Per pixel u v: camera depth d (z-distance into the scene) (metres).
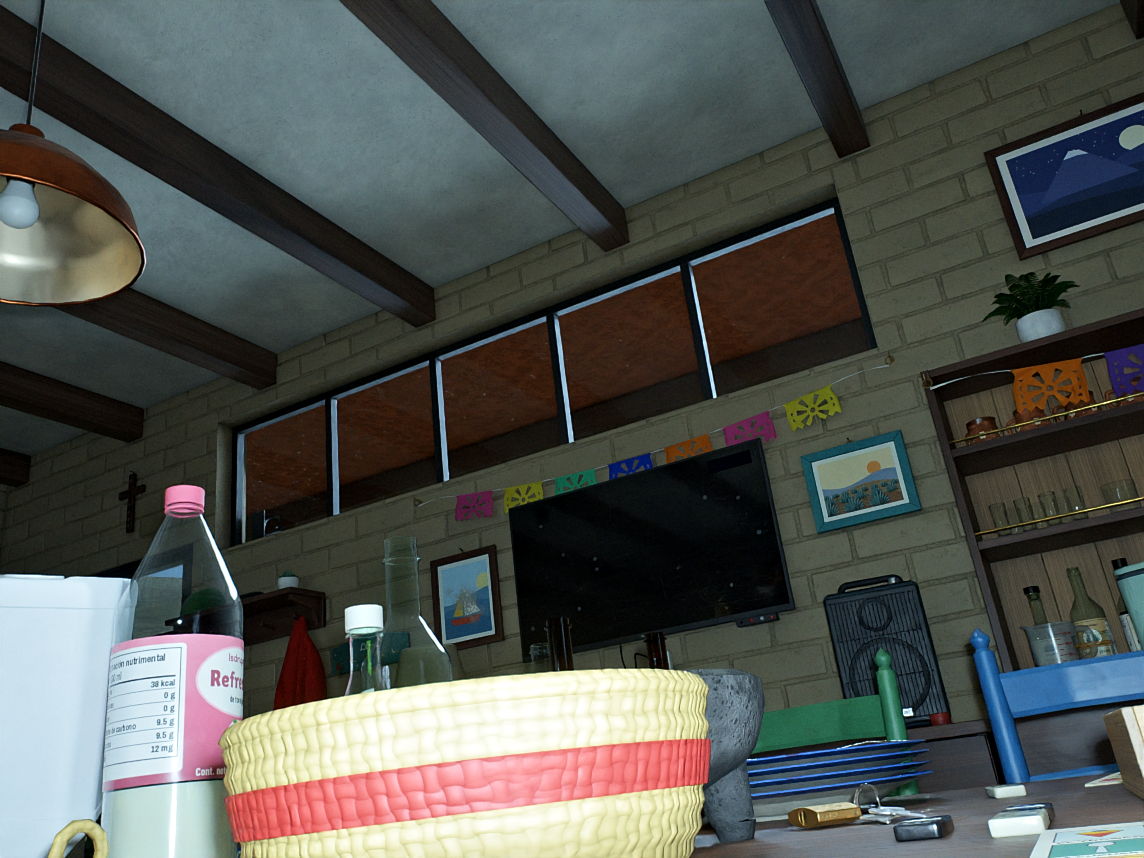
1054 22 2.955
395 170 3.250
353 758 0.336
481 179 3.352
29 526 4.979
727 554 2.950
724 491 3.013
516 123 2.886
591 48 2.827
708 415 3.205
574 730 0.344
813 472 2.958
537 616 3.224
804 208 3.336
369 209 3.439
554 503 3.315
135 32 2.575
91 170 1.419
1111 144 2.788
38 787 0.727
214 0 2.508
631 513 3.155
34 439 4.956
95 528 4.691
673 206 3.511
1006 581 2.599
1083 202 2.782
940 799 0.866
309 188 3.287
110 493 4.711
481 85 2.729
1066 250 2.777
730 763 0.632
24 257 1.611
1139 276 2.664
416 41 2.514
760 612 2.849
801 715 1.578
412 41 2.513
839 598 2.495
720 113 3.171
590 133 3.189
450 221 3.568
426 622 3.543
